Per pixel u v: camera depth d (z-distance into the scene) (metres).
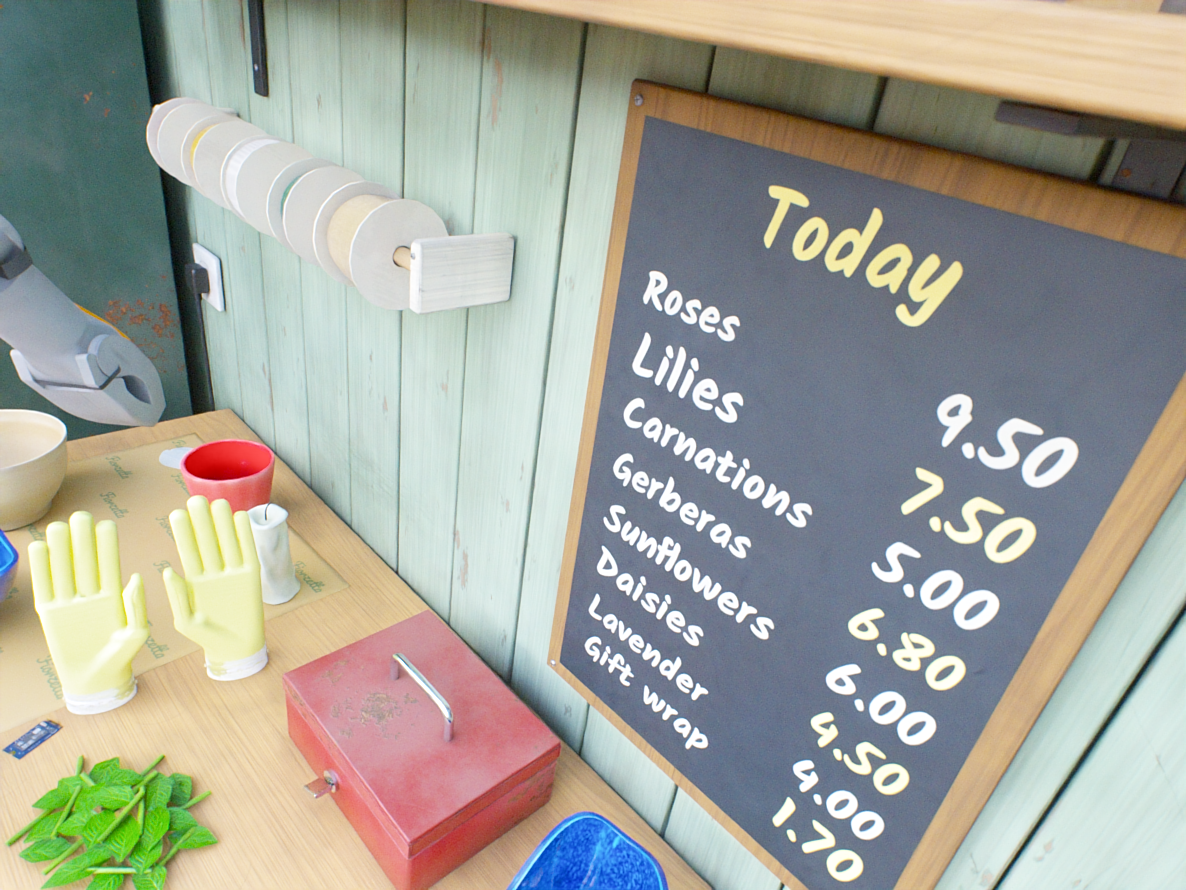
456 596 0.906
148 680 0.799
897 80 0.408
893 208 0.409
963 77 0.204
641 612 0.645
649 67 0.519
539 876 0.610
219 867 0.646
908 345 0.422
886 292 0.423
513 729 0.706
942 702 0.464
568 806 0.742
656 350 0.557
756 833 0.613
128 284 1.171
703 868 0.704
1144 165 0.336
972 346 0.398
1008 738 0.440
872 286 0.428
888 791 0.510
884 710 0.496
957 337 0.402
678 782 0.669
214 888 0.631
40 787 0.683
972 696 0.449
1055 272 0.362
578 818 0.617
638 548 0.627
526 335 0.686
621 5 0.276
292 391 1.102
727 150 0.472
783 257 0.463
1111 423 0.362
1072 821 0.443
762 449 0.512
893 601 0.470
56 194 1.059
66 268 1.106
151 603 0.891
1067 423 0.375
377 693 0.719
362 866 0.664
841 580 0.493
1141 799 0.412
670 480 0.581
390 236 0.642
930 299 0.407
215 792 0.703
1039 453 0.388
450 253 0.618
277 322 1.077
